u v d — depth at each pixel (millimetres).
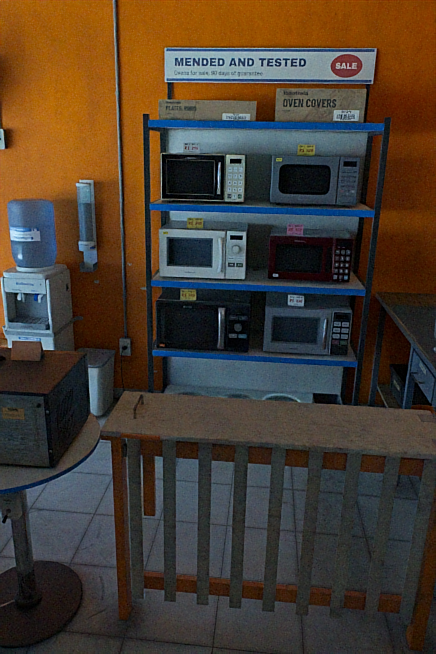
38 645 1839
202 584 1867
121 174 3216
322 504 2616
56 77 3094
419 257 3197
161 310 2977
